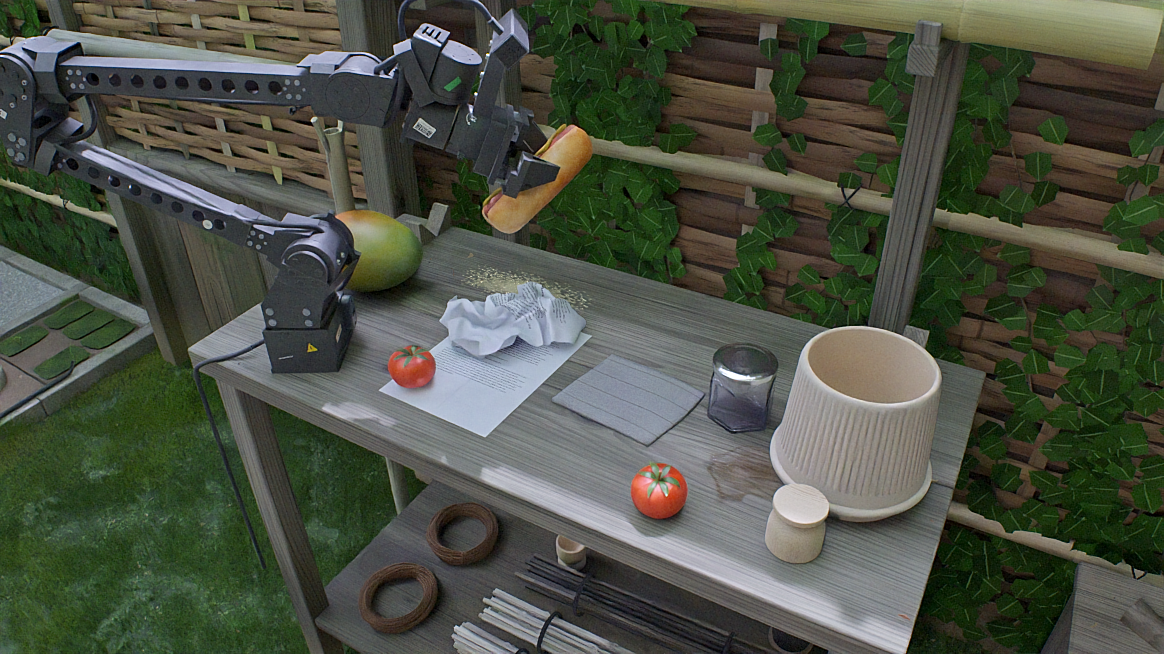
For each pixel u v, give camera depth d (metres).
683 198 1.414
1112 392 1.161
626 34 1.288
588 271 1.265
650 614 1.355
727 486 0.880
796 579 0.775
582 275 1.256
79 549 1.786
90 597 1.674
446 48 0.861
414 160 1.698
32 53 0.872
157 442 2.088
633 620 1.349
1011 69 1.026
